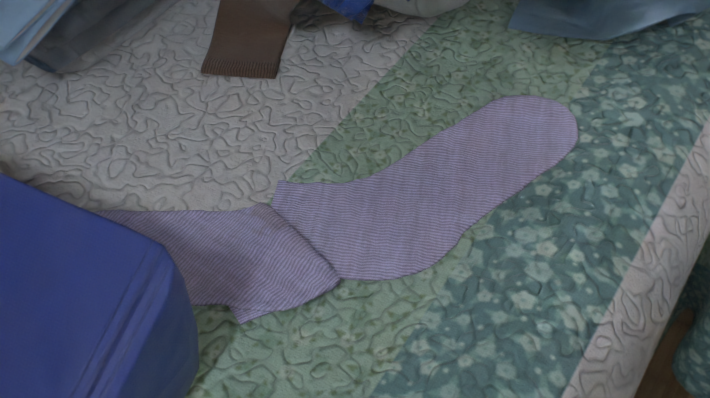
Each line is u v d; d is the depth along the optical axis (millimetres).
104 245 455
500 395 502
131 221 600
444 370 517
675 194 619
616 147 636
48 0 633
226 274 567
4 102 693
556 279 557
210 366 528
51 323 446
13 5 634
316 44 735
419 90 694
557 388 513
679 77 685
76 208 468
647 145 637
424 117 673
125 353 433
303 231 594
